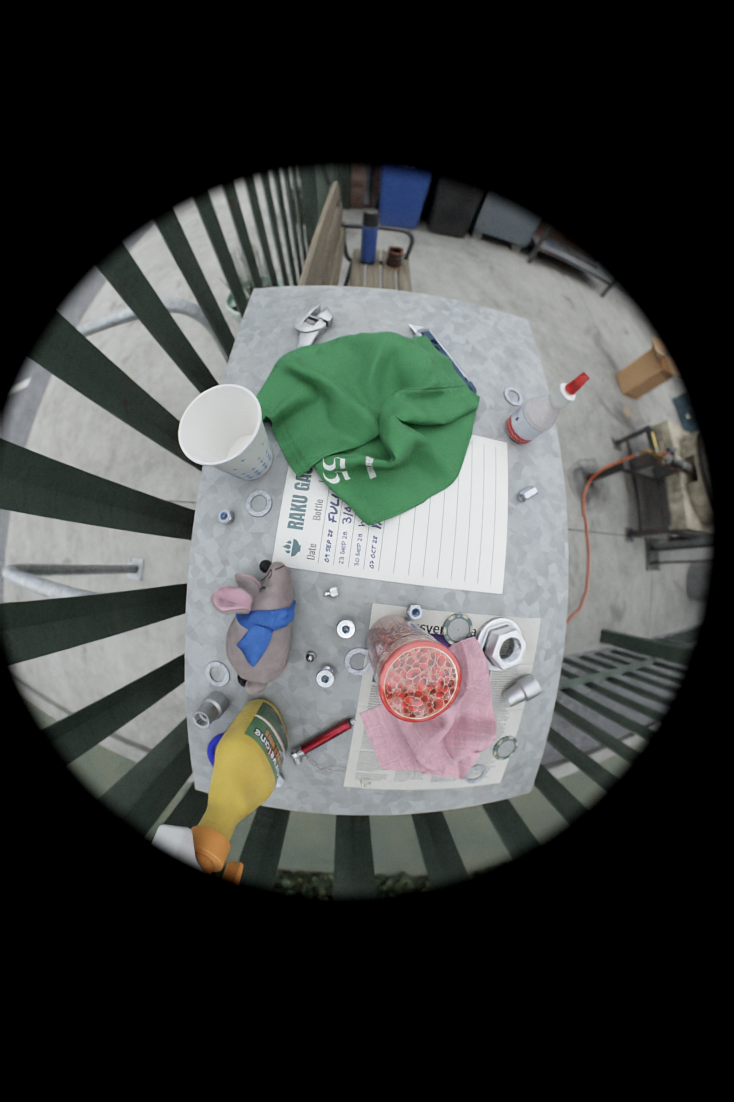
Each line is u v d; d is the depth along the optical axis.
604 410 1.359
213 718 0.236
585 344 1.441
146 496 0.350
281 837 0.283
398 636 0.207
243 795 0.149
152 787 0.240
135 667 1.119
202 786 0.252
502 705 0.273
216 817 0.120
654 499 1.285
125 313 0.530
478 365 0.331
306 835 0.989
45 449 1.276
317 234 0.529
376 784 0.258
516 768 0.259
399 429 0.258
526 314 1.450
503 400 0.324
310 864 0.950
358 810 0.252
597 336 1.468
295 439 0.306
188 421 0.225
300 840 0.982
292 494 0.301
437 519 0.299
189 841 0.085
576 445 1.312
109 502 0.286
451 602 0.289
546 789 0.352
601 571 1.216
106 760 1.003
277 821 0.321
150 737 1.066
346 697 0.274
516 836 0.257
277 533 0.295
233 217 0.361
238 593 0.227
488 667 0.264
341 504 0.300
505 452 0.312
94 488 0.254
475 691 0.265
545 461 0.314
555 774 1.008
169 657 1.134
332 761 0.263
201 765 0.257
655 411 1.394
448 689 0.176
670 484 0.924
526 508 0.305
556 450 0.317
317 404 0.311
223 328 0.496
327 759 0.263
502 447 0.313
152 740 1.064
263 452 0.262
